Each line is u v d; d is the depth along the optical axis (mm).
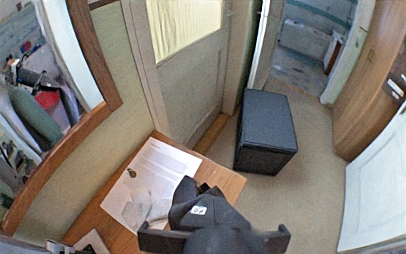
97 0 207
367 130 945
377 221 499
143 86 445
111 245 341
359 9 733
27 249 105
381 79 641
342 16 2042
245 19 934
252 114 1151
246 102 1233
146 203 409
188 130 1258
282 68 2414
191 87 1008
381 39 568
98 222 379
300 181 1229
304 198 1129
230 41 1127
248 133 1044
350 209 896
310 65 2589
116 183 459
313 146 1446
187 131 1249
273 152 1016
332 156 1355
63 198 319
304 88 2074
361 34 914
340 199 1063
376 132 873
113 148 443
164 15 541
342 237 806
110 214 397
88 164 375
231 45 1148
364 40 932
